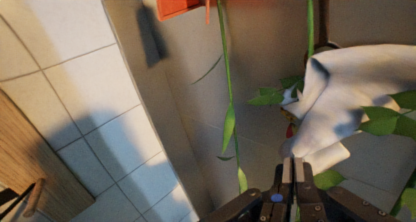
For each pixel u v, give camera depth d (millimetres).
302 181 122
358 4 140
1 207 288
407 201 144
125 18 352
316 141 154
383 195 205
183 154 549
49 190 316
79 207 361
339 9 151
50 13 276
